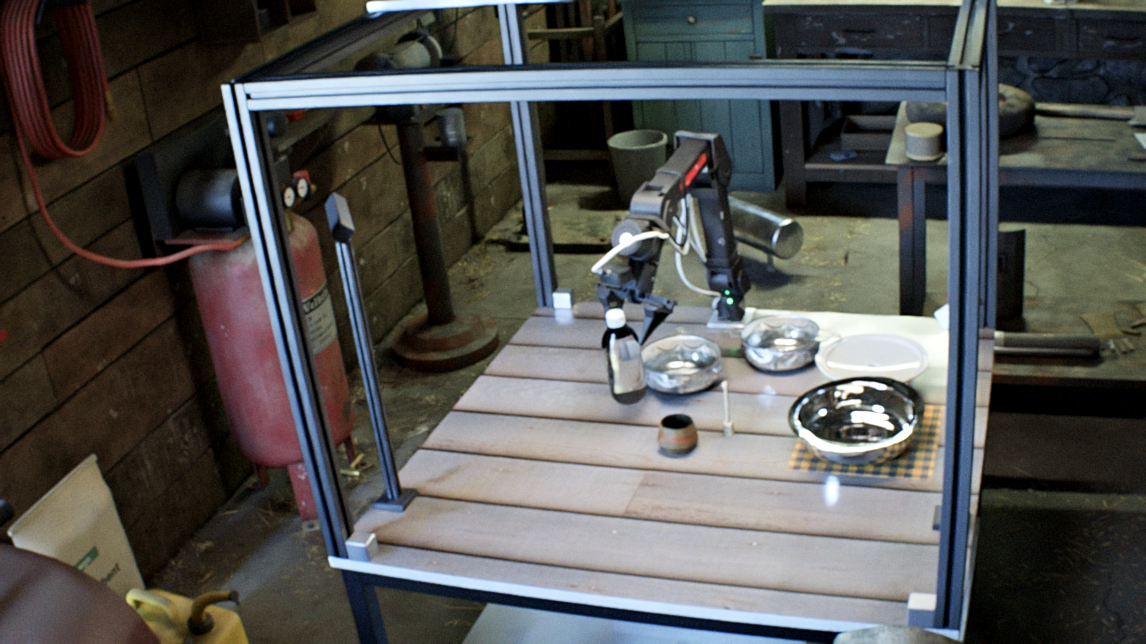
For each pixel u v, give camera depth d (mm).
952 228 1473
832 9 4807
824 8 4816
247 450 3401
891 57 5548
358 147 4311
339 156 4190
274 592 3189
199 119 3300
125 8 3075
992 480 3276
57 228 2775
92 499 2838
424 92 1638
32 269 2807
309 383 1940
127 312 3165
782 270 4709
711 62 1515
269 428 3333
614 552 2016
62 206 2900
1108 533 2975
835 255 4783
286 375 1936
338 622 3050
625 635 2546
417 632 2987
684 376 2407
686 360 2568
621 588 1926
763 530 2022
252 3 3300
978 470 2093
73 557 2741
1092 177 3017
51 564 1966
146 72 3181
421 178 4118
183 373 3414
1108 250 4547
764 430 2308
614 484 2202
